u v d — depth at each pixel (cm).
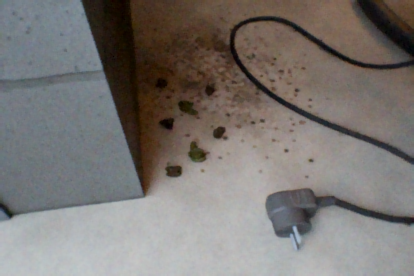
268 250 39.8
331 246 40.0
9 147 32.9
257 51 59.4
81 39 24.9
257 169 46.0
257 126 50.1
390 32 59.2
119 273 38.5
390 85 54.6
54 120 30.9
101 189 40.8
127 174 39.1
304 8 66.5
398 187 44.3
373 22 62.2
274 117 51.1
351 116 51.1
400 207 42.7
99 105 30.2
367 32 62.2
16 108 29.2
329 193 43.9
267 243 40.3
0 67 25.8
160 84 54.3
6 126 30.7
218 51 59.5
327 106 52.2
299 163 46.5
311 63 57.7
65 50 25.5
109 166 37.5
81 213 42.6
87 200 42.3
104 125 32.3
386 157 46.9
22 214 42.6
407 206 42.8
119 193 42.1
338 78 55.6
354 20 64.2
